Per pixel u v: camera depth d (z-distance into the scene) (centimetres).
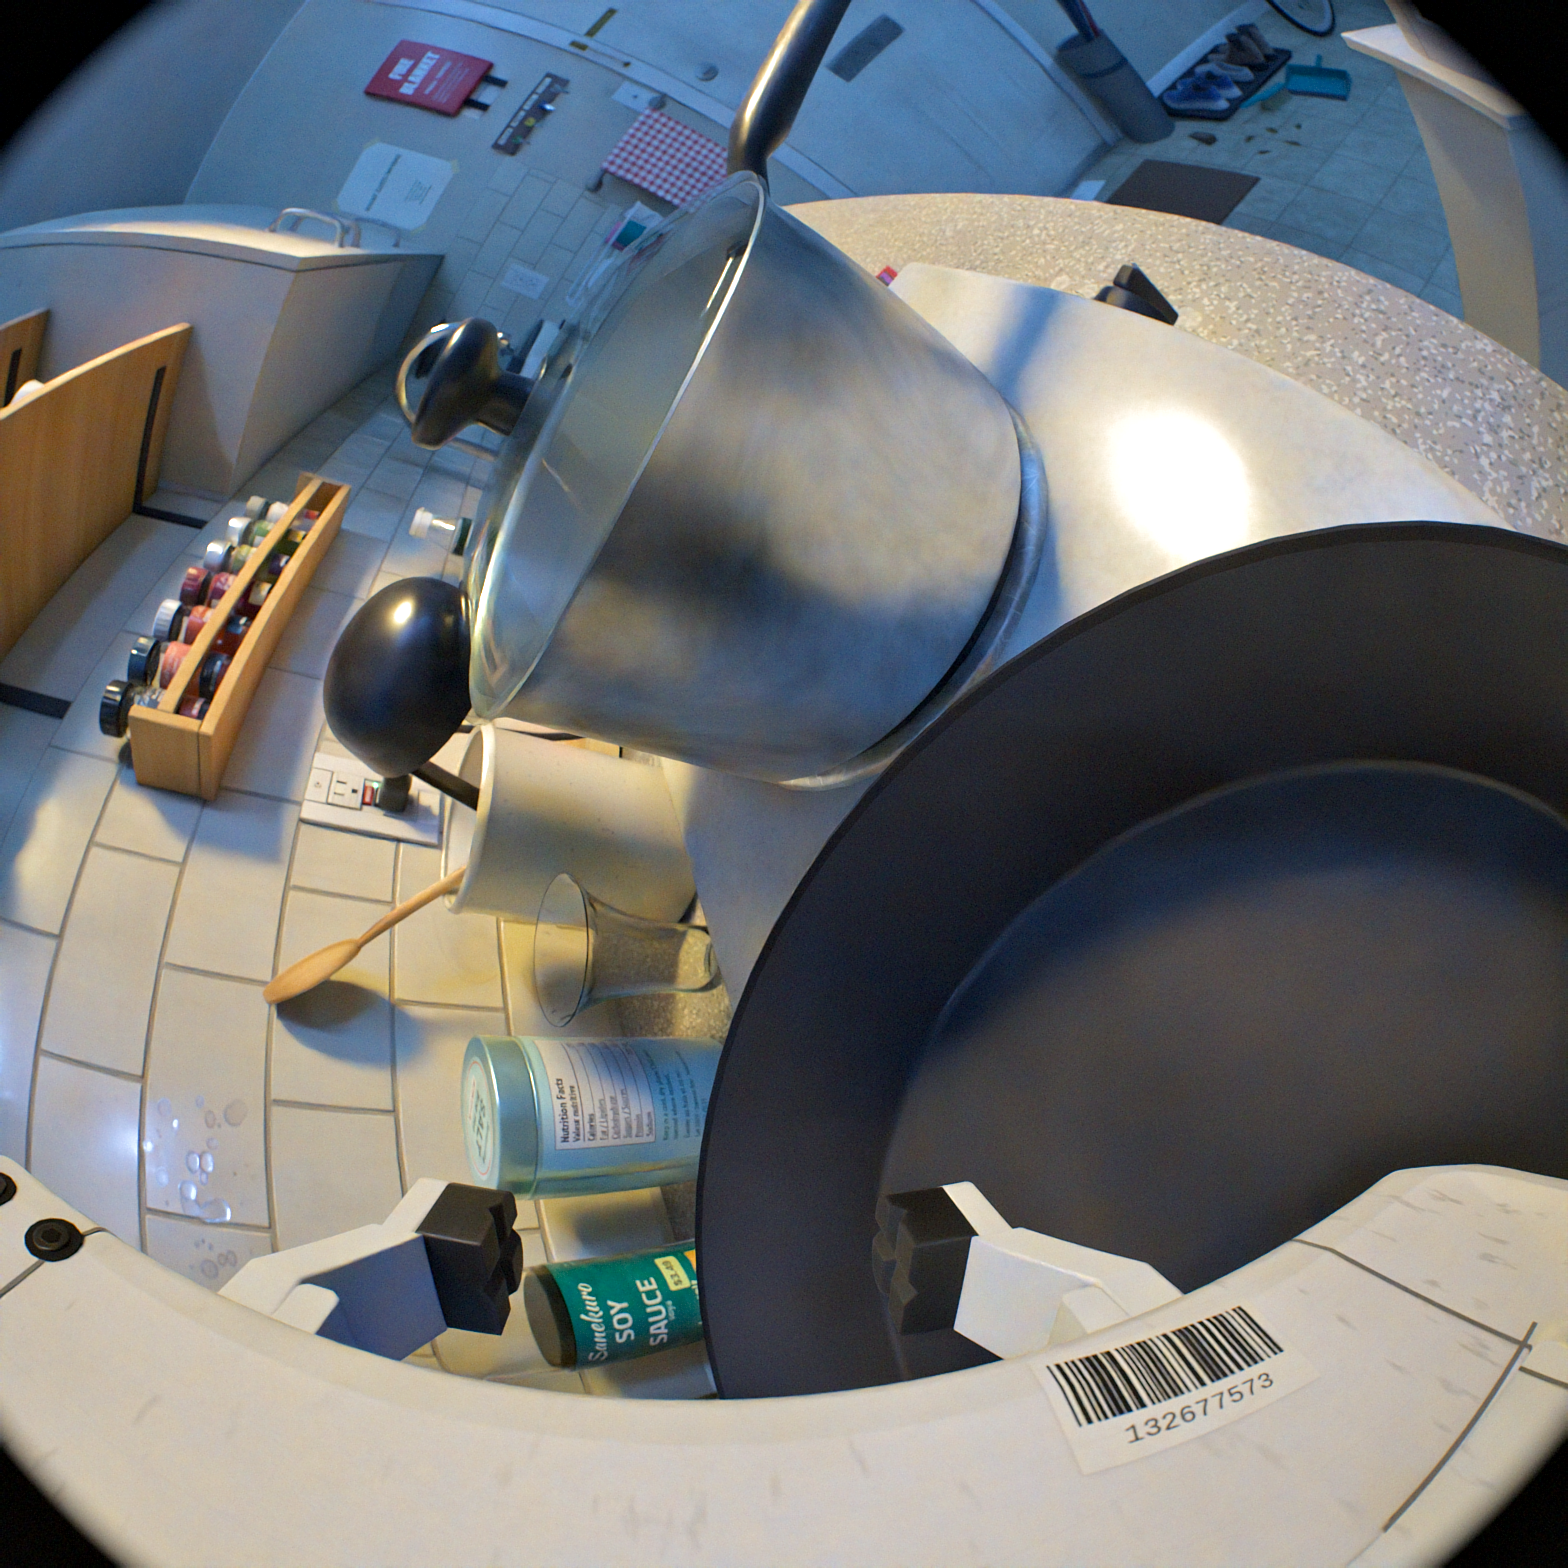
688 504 9.9
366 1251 5.1
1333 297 12.1
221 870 30.8
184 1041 22.8
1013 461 13.7
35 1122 12.2
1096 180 114.8
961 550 13.1
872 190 120.7
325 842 38.0
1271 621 6.4
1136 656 7.9
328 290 48.7
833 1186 12.7
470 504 85.6
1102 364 13.6
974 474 12.7
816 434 10.3
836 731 15.6
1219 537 10.9
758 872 21.5
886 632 13.4
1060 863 11.3
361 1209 24.2
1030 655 8.4
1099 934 10.6
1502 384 7.0
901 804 10.5
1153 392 12.3
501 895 31.6
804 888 11.3
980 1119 11.6
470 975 39.2
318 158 64.9
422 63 54.4
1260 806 8.6
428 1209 6.4
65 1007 17.6
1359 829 7.1
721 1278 11.4
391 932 37.4
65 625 28.7
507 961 41.8
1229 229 15.3
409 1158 28.1
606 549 9.8
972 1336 6.4
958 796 10.3
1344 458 8.3
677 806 26.8
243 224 39.5
